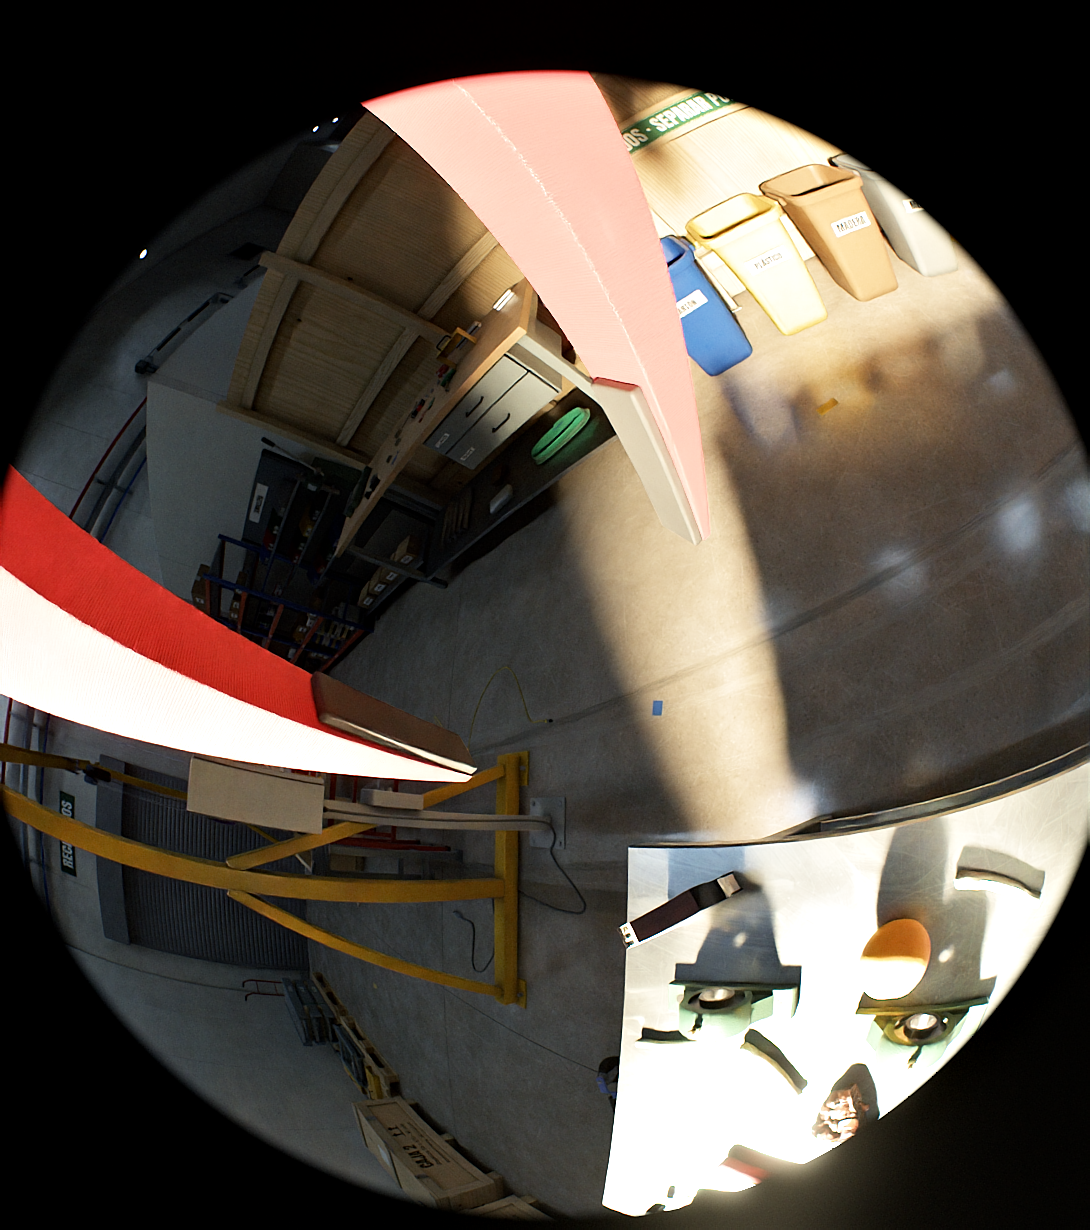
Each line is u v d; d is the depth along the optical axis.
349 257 1.346
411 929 2.329
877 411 1.003
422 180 0.993
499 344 1.306
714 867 0.360
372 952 1.197
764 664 1.212
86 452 3.206
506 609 2.396
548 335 1.640
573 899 1.490
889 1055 0.114
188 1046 1.520
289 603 3.699
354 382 2.183
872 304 0.982
